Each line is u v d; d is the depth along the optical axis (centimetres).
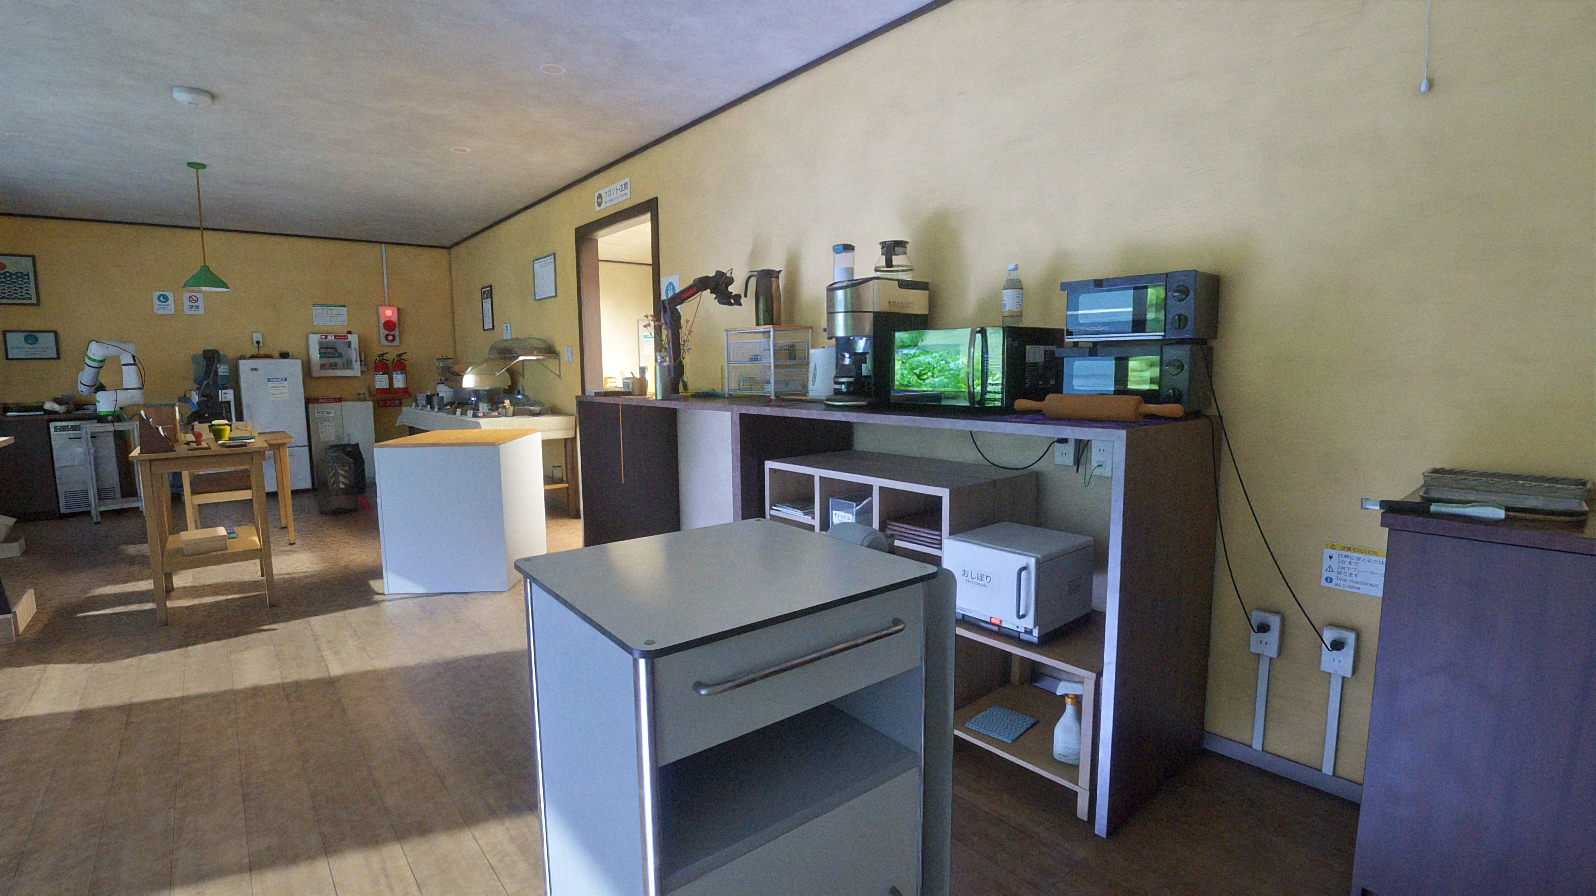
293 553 444.0
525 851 167.6
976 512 220.3
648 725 72.4
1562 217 143.6
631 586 90.5
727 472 392.6
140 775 197.5
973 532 209.9
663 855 79.3
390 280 742.4
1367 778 138.7
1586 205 140.7
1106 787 168.4
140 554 442.7
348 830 174.8
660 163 421.1
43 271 572.3
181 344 635.6
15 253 560.4
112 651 287.0
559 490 584.5
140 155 420.2
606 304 901.3
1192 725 200.7
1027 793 188.4
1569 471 146.0
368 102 349.1
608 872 86.0
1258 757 197.1
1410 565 131.3
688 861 78.3
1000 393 209.7
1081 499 233.9
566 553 106.8
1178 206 203.1
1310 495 183.8
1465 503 133.2
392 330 739.8
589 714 86.5
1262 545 193.5
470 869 161.3
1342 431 177.3
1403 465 168.2
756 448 279.2
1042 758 189.9
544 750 103.0
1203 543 194.3
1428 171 159.9
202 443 333.3
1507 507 128.8
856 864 93.9
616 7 261.7
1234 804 181.0
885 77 283.2
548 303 571.0
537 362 599.7
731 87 341.1
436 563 362.1
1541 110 144.4
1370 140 167.7
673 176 411.1
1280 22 179.6
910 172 277.6
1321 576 183.2
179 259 629.6
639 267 926.7
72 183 475.4
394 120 375.9
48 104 334.0
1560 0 140.4
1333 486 179.7
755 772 95.6
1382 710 136.2
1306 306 181.1
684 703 75.3
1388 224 166.5
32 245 566.6
